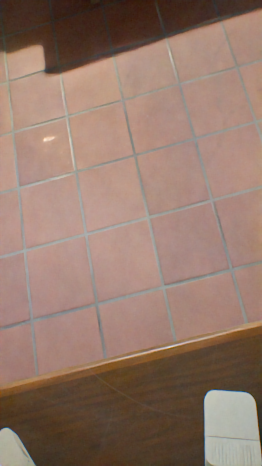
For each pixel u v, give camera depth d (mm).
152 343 1243
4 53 1713
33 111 1593
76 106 1570
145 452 407
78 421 425
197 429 406
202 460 397
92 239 1383
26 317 1329
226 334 431
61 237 1402
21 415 436
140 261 1332
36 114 1586
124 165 1456
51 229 1418
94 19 1698
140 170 1440
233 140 1423
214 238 1320
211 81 1514
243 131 1428
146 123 1498
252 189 1354
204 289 1272
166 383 424
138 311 1281
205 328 1234
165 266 1314
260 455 366
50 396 437
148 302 1285
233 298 1250
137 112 1519
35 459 420
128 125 1507
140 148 1468
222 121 1453
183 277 1294
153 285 1300
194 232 1337
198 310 1254
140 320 1271
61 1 1760
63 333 1294
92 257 1362
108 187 1437
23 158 1529
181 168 1418
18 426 433
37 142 1543
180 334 1239
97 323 1288
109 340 1265
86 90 1587
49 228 1420
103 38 1658
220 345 428
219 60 1539
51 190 1467
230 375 418
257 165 1379
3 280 1383
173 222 1359
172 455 402
